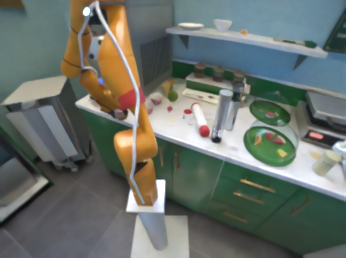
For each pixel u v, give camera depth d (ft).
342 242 2.426
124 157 1.251
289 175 2.087
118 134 1.316
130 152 1.260
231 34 2.886
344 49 2.509
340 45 2.503
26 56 4.340
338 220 2.188
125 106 1.272
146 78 3.315
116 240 3.750
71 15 1.256
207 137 2.684
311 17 2.521
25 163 5.040
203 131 2.585
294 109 3.415
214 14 3.202
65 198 4.527
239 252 3.572
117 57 1.156
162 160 3.058
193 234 3.932
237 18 3.060
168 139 2.715
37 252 3.456
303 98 3.294
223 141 2.615
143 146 1.297
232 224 3.712
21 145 4.857
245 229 3.601
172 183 3.738
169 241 3.759
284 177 2.102
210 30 3.144
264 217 2.977
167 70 4.049
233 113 2.574
